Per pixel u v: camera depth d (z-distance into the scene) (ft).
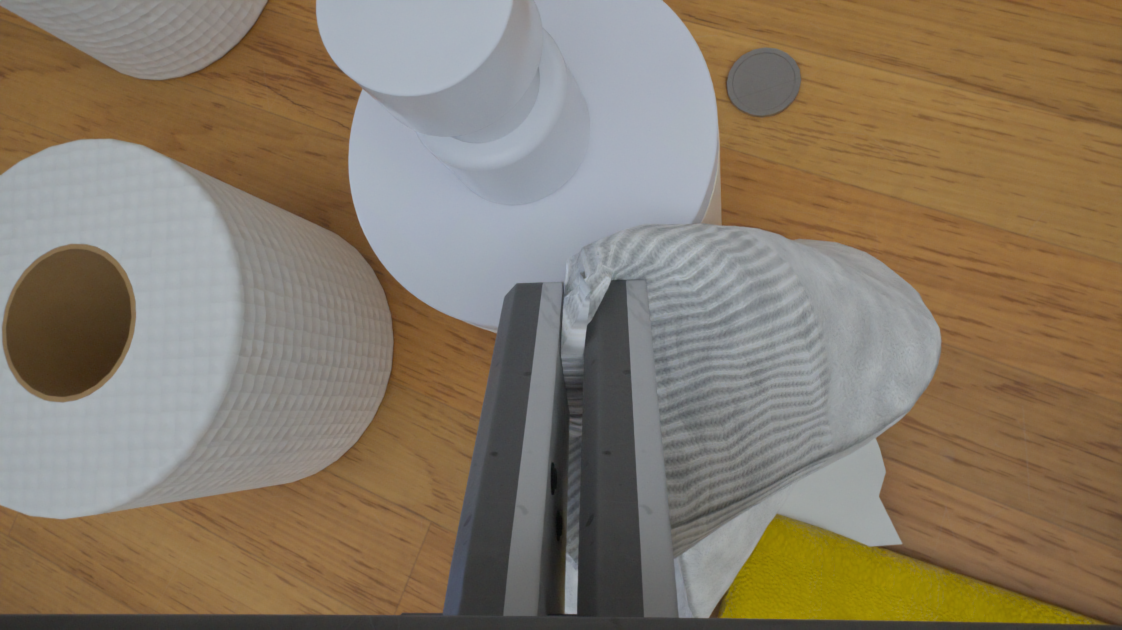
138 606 0.984
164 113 1.075
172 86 1.077
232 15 1.016
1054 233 0.786
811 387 0.423
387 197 0.495
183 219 0.666
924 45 0.840
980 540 0.766
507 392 0.294
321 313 0.777
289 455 0.810
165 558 0.984
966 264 0.801
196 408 0.638
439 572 0.895
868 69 0.851
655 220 0.451
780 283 0.401
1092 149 0.787
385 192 0.496
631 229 0.366
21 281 0.699
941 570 0.751
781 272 0.407
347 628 0.176
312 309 0.761
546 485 0.252
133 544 0.997
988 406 0.779
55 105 1.123
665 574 0.220
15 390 0.685
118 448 0.651
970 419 0.782
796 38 0.875
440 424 0.918
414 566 0.903
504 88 0.333
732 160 0.874
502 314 0.350
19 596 1.028
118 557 1.000
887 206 0.828
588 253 0.350
